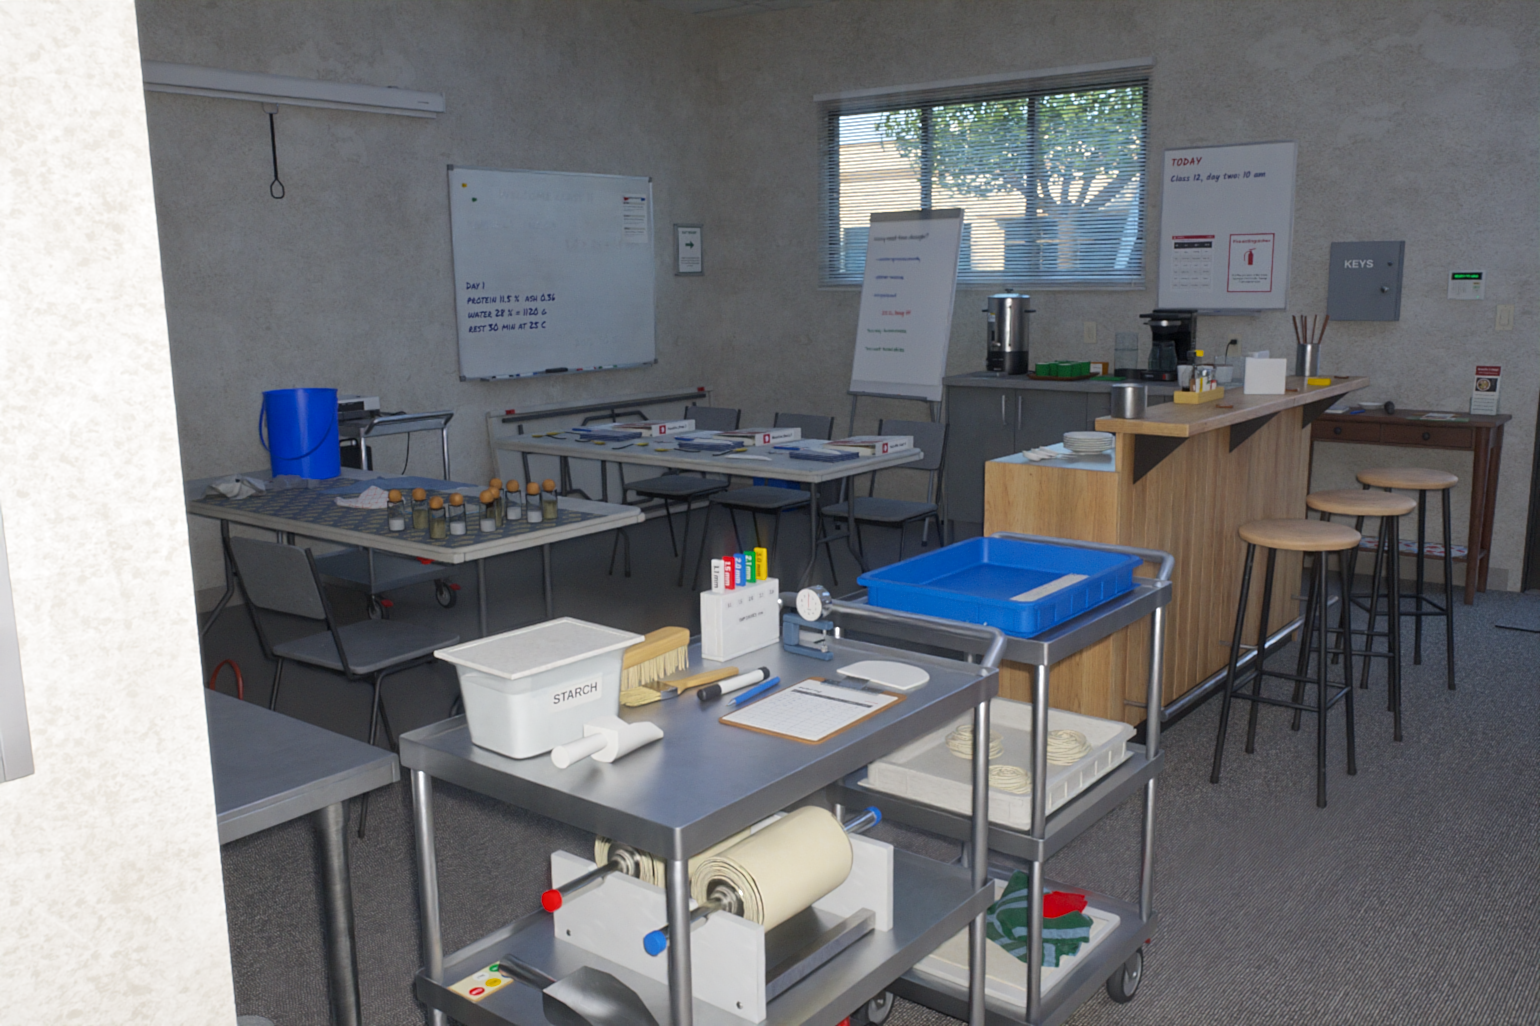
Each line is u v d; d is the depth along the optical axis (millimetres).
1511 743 4096
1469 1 5708
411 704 4621
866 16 7559
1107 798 2390
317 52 6097
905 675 2012
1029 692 3991
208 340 5834
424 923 1789
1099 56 6755
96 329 871
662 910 1781
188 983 972
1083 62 6812
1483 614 5588
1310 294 6303
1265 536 3621
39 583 859
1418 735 4177
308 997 2753
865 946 1894
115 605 900
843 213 7839
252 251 5951
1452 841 3412
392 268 6538
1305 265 6296
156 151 5566
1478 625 5421
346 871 1917
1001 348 6937
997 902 2672
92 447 877
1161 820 3567
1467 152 5803
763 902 1742
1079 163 6886
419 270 6665
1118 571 2432
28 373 840
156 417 908
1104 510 3747
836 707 1869
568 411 7487
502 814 3670
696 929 1720
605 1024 1702
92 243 863
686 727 1809
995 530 3975
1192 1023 2612
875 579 2371
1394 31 5905
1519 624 5404
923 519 5775
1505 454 5898
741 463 5104
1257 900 3112
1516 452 5870
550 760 1694
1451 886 3167
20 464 843
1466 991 2712
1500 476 5925
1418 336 6041
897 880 2096
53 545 864
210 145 5746
